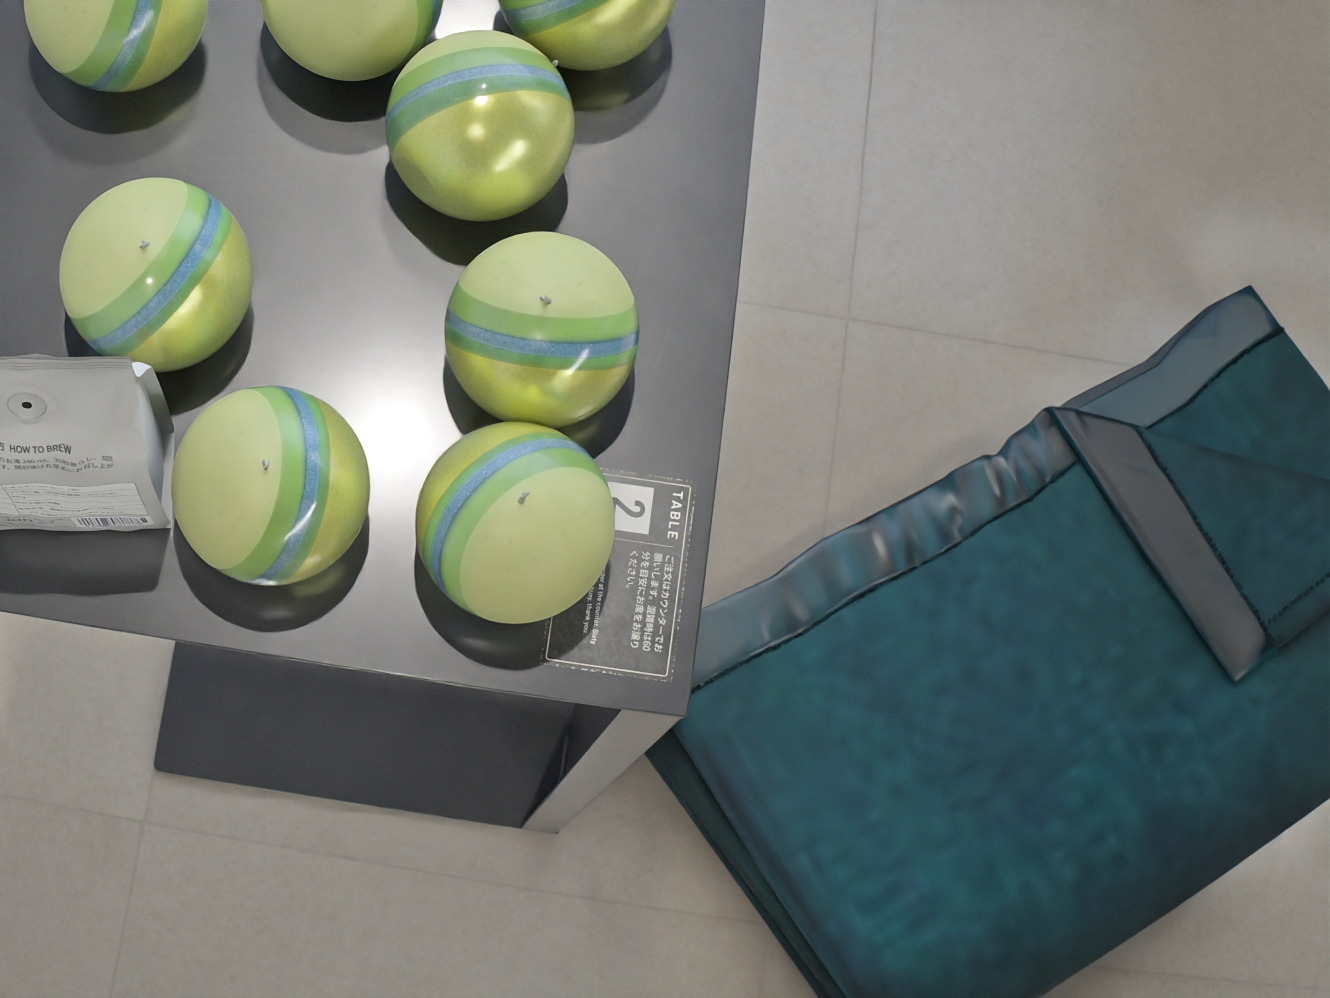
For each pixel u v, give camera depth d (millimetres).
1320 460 1514
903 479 1619
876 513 1515
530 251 880
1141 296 1649
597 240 954
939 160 1692
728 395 1646
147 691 1606
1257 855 1514
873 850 1448
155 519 904
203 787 1583
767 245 1679
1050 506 1511
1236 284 1647
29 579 924
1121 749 1459
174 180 913
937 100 1707
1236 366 1539
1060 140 1691
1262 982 1486
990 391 1634
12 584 924
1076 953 1433
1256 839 1451
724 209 955
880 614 1495
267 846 1567
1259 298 1553
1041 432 1526
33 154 981
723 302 943
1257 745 1452
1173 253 1657
